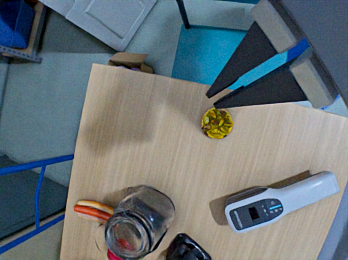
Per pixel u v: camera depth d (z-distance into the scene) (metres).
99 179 0.535
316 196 0.347
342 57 0.077
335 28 0.073
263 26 0.097
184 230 0.477
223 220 0.452
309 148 0.401
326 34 0.077
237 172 0.441
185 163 0.472
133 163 0.507
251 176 0.433
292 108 0.408
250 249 0.437
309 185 0.351
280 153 0.416
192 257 0.410
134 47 1.297
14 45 1.311
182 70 0.756
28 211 1.054
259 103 0.136
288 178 0.413
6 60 1.591
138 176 0.504
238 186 0.441
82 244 0.560
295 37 0.091
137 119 0.501
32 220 0.971
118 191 0.521
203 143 0.459
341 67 0.080
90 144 0.540
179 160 0.475
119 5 1.030
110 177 0.526
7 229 0.845
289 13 0.084
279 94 0.119
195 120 0.462
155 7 1.252
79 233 0.561
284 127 0.413
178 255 0.442
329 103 0.095
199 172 0.463
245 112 0.433
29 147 1.571
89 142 0.540
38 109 1.532
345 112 0.987
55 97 1.481
